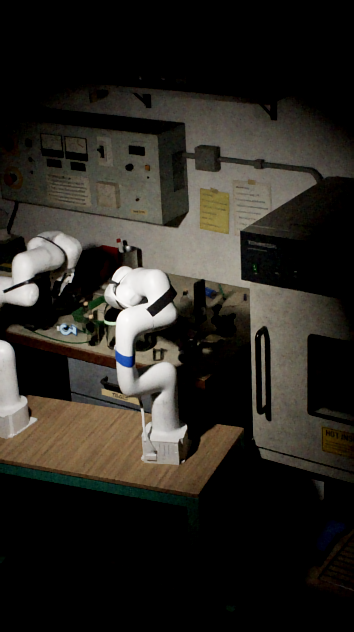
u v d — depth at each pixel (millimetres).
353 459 3290
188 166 3971
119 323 3059
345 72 3506
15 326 3825
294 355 3263
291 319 3220
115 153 3910
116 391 3619
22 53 3930
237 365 3621
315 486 4213
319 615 3736
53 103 4199
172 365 3207
